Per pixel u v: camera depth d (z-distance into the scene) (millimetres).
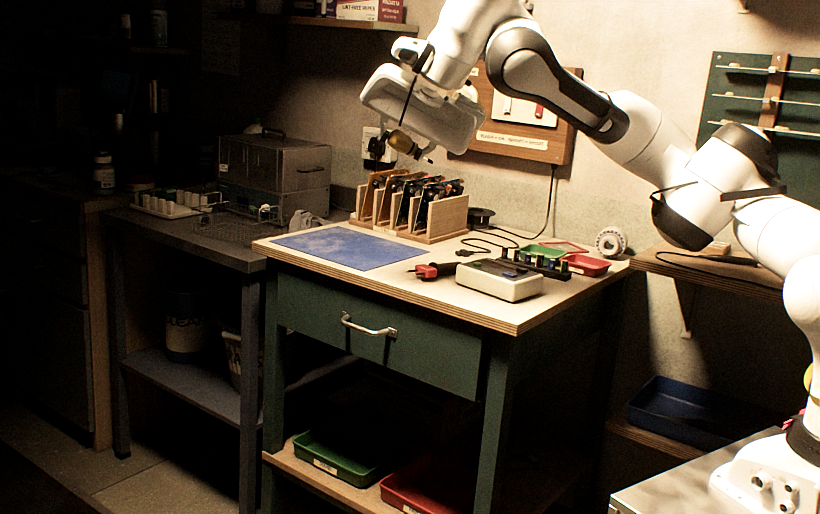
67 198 1993
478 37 1142
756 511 1026
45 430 2290
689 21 1532
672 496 1063
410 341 1369
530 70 1072
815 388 975
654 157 1204
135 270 2150
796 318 921
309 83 2203
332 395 2389
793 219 1060
